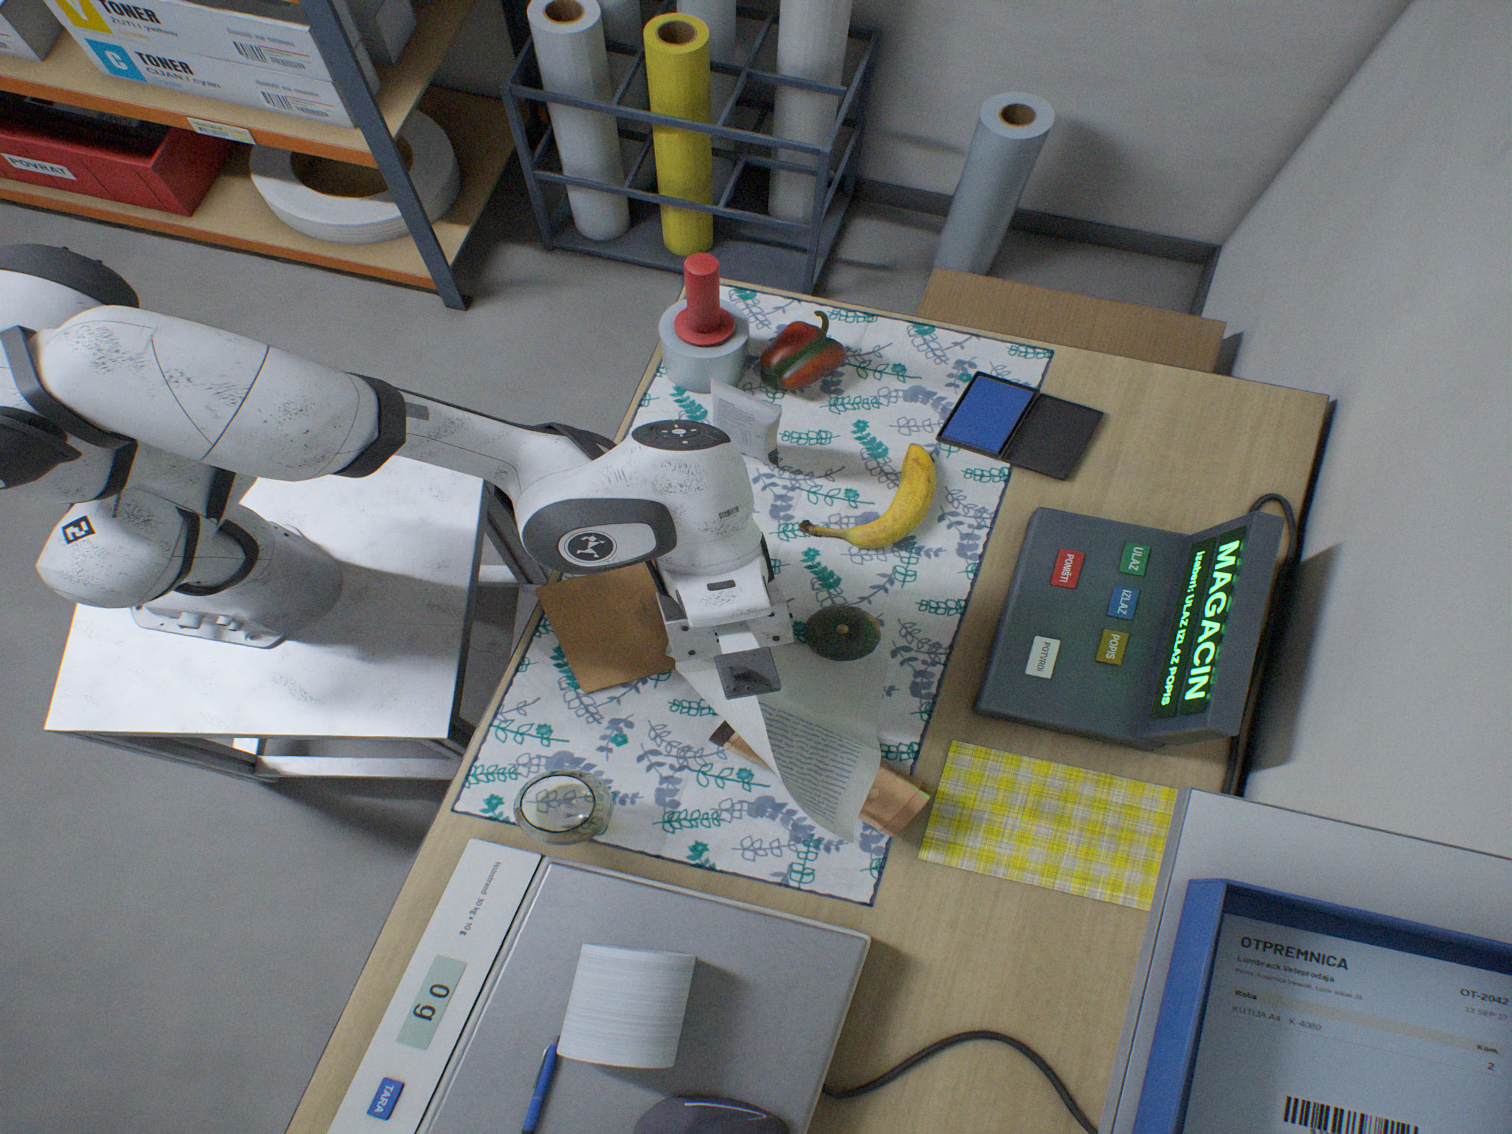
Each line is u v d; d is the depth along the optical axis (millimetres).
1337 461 1396
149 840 2097
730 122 2288
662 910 1175
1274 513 1407
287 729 1483
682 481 980
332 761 2013
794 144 2008
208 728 1482
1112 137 2243
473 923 1193
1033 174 2392
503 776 1280
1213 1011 672
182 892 2069
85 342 831
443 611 1539
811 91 2106
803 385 1408
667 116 2020
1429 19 1702
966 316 1992
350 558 1561
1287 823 713
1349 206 1728
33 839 2094
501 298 2485
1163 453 1431
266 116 2000
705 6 1975
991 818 1276
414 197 2080
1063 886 1254
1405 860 707
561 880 1183
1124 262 2547
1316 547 1360
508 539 1863
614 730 1300
